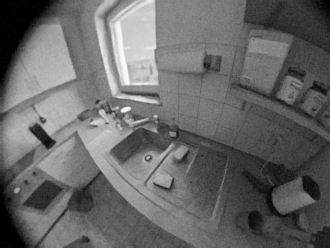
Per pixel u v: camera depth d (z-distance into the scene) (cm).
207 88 45.1
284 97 20.4
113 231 65.2
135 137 73.6
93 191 94.6
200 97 50.3
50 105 50.0
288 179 40.1
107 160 46.3
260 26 16.4
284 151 41.8
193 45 33.0
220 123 55.0
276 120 36.0
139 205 32.1
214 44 29.3
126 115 77.2
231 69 33.5
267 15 10.1
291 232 11.2
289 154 40.6
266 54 17.3
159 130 71.2
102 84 87.8
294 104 26.5
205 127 62.3
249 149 55.5
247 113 42.9
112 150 54.9
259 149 51.4
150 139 78.7
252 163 51.4
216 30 24.8
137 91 88.0
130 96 83.2
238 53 27.5
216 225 27.7
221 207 33.3
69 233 40.8
